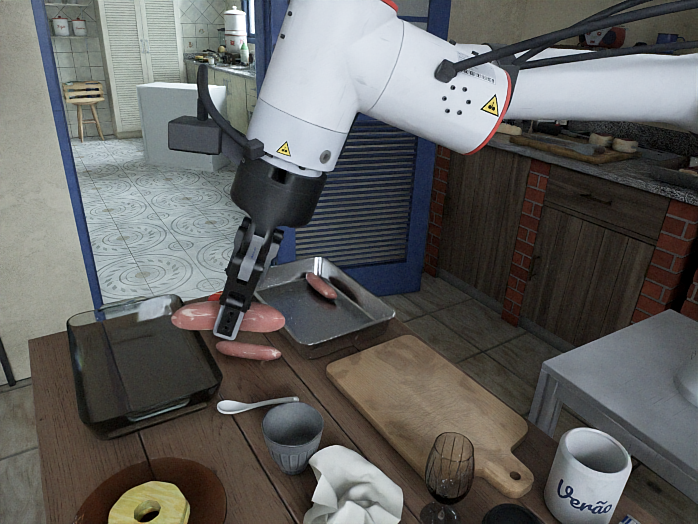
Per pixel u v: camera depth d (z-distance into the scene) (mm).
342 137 398
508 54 352
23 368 1956
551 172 2098
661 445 736
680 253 1719
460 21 2480
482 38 2601
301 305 1118
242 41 5489
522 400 1975
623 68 518
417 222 2550
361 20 348
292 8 358
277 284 1197
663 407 812
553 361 919
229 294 418
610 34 2196
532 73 497
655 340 994
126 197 4004
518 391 2024
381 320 985
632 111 542
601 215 1946
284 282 1207
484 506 663
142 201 3930
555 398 918
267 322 447
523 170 2219
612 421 808
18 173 1693
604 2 2324
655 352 955
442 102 384
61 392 832
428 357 935
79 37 5343
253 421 792
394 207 2482
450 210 2677
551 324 2264
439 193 2721
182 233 3375
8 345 1891
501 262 2445
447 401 826
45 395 823
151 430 764
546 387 930
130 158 5106
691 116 557
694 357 839
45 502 640
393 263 2615
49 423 767
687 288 1868
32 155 1696
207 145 394
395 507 657
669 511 1519
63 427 761
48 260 1856
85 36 5375
